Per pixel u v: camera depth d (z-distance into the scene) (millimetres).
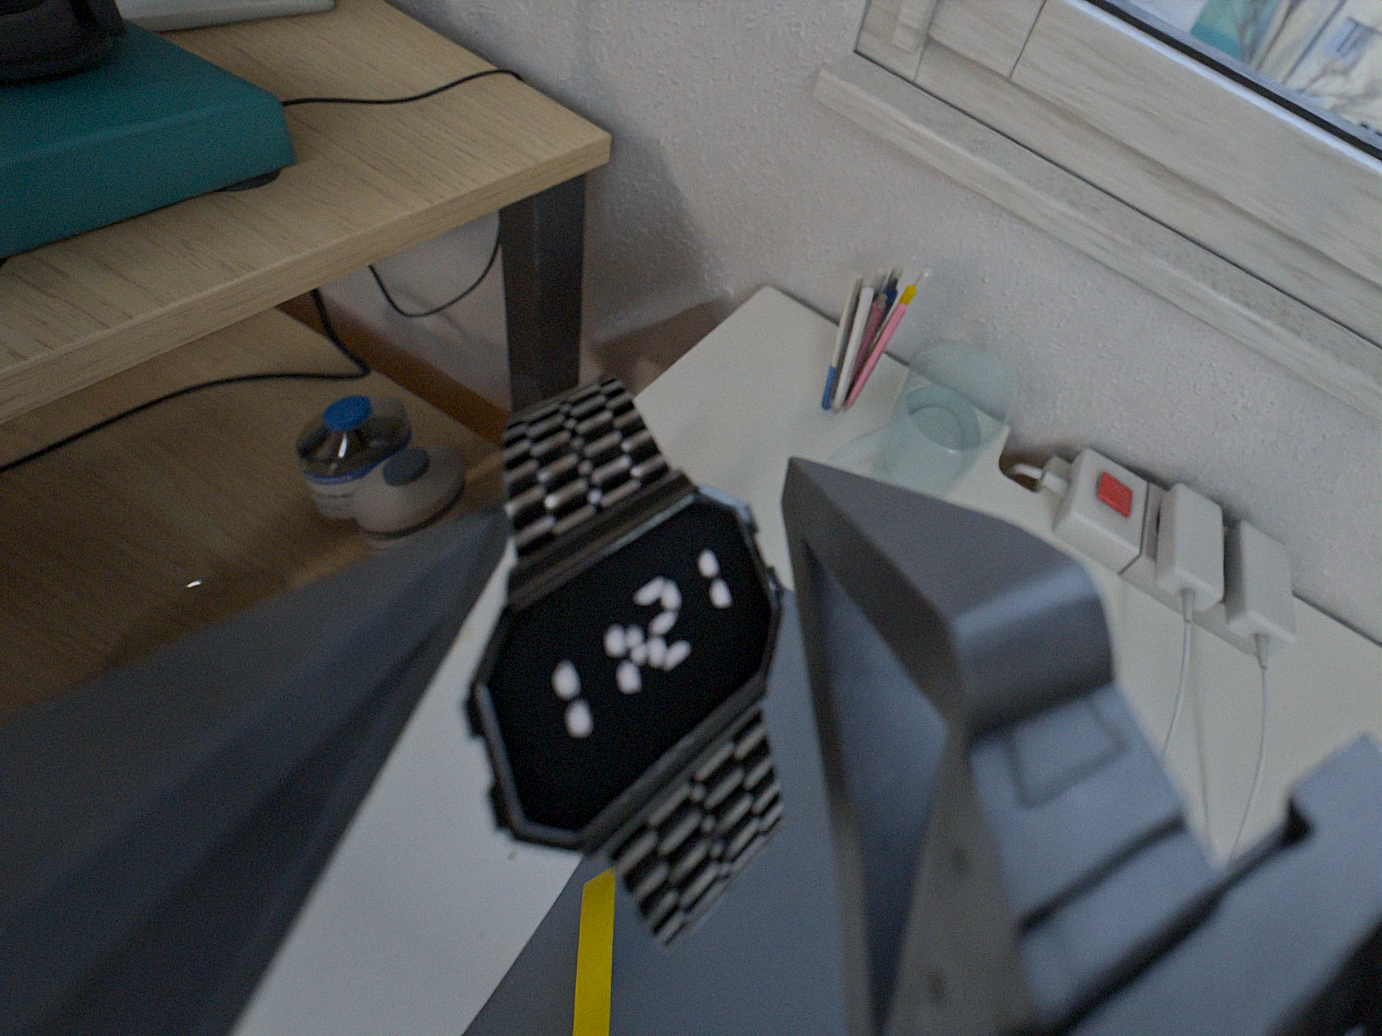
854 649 85
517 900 226
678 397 397
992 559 70
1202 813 336
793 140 442
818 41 400
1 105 239
